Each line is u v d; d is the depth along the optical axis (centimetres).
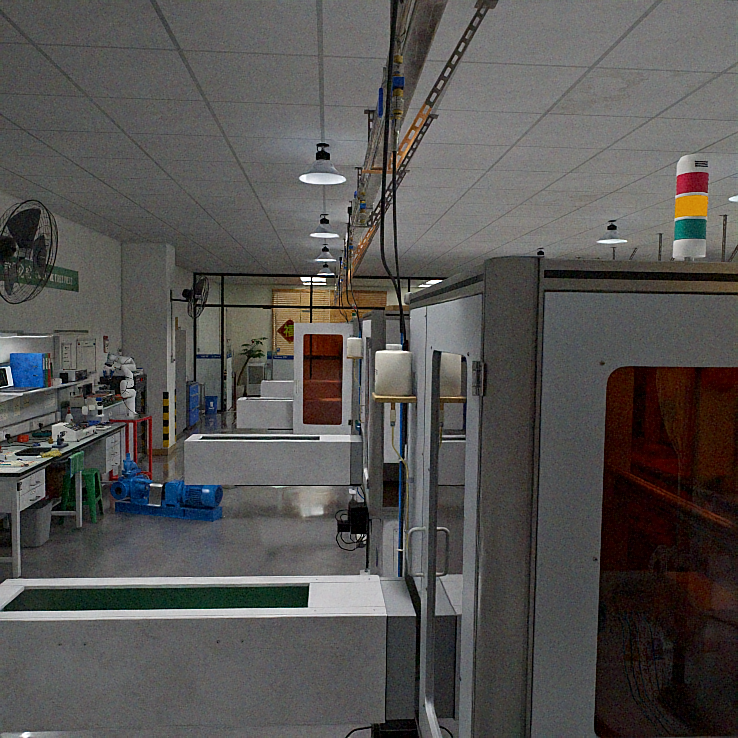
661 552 94.7
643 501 94.1
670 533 94.6
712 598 95.7
